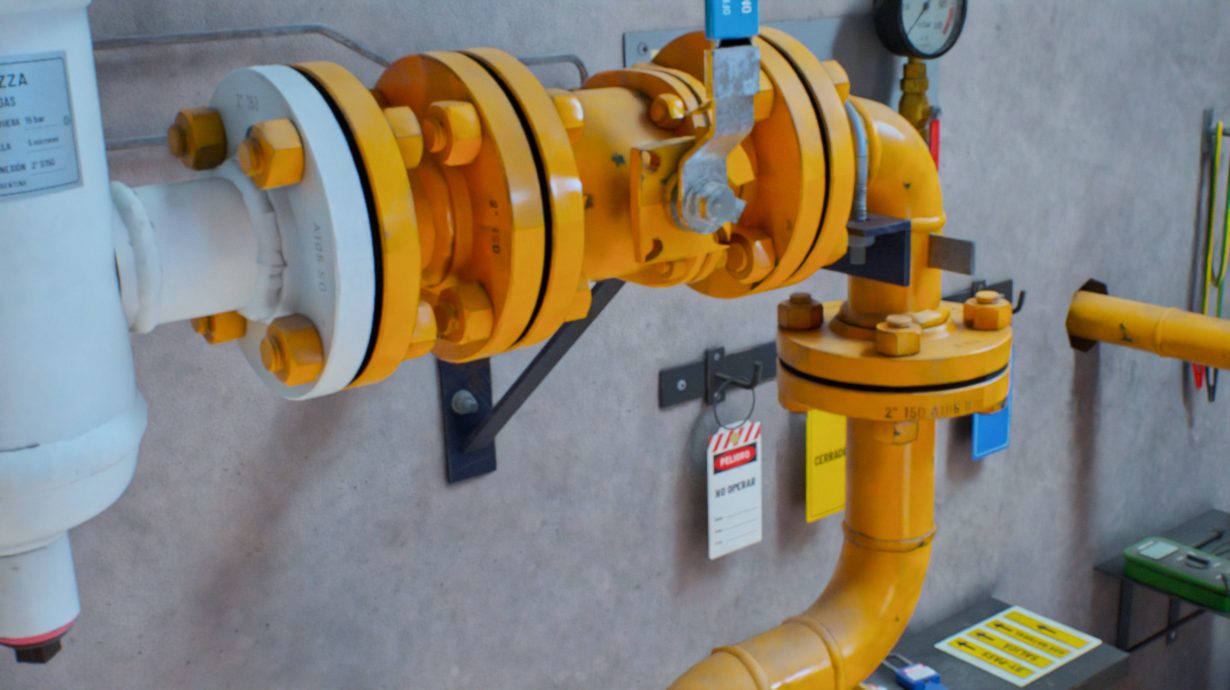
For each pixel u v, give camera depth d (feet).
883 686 5.236
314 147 1.856
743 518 4.717
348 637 3.983
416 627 4.122
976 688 5.193
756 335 4.739
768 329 4.768
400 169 1.913
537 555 4.349
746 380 4.587
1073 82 5.544
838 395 2.789
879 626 2.995
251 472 3.691
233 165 1.978
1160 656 6.968
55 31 1.668
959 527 5.679
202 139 2.057
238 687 3.797
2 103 1.615
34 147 1.655
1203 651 7.250
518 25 3.914
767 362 4.775
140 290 1.852
